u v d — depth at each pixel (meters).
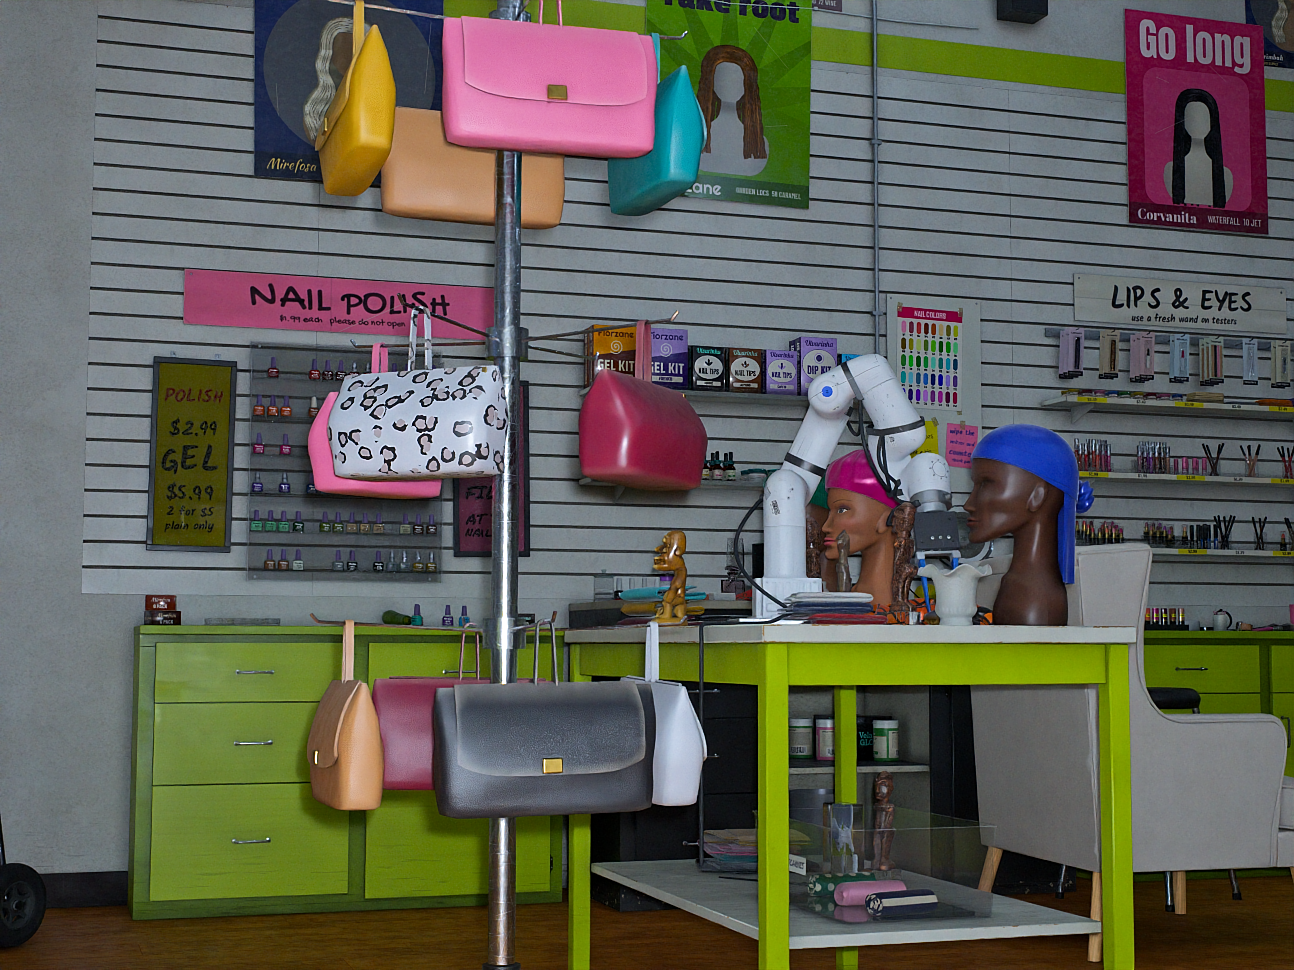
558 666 5.602
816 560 3.700
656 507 6.081
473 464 1.942
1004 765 5.031
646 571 6.053
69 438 5.519
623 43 2.049
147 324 5.617
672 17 6.231
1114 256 6.707
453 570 5.852
